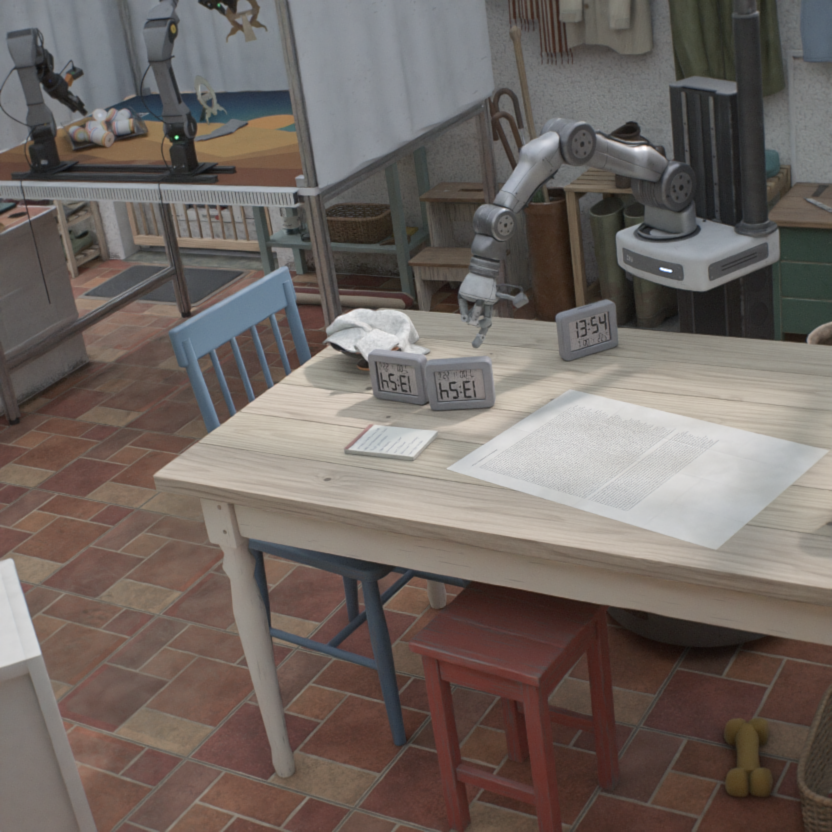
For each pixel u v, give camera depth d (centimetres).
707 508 231.0
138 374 524.4
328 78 378.7
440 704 265.9
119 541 408.8
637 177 286.5
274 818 290.4
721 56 459.8
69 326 518.6
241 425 285.7
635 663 322.3
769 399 263.8
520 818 280.6
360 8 388.1
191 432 470.9
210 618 364.5
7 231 499.4
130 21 527.3
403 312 330.5
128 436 475.0
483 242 269.9
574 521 233.3
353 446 267.9
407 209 565.2
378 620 295.2
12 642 221.5
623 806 279.5
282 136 442.7
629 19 466.7
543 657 251.1
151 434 473.9
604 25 476.9
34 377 520.4
